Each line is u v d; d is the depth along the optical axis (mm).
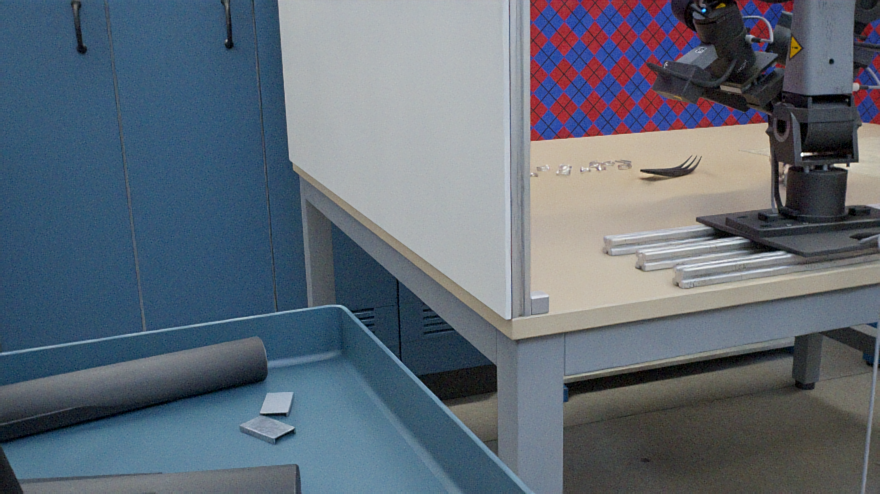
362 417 508
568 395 2373
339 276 2136
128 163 1924
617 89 2029
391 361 502
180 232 1992
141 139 1921
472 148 847
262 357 549
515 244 801
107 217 1936
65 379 504
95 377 510
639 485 1910
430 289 1071
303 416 512
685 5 1271
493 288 835
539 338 845
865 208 1026
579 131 2020
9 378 527
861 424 2161
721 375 2475
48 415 494
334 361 593
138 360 528
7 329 1923
